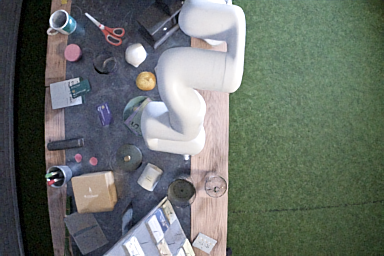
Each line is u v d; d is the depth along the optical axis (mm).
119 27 1139
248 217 2059
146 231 911
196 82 601
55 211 1160
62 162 1157
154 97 1147
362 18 2021
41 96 2068
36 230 2091
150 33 1028
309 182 2047
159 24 1028
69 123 1155
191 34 632
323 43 2037
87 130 1154
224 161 1145
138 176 1151
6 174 1914
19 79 2081
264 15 2044
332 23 2034
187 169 1148
